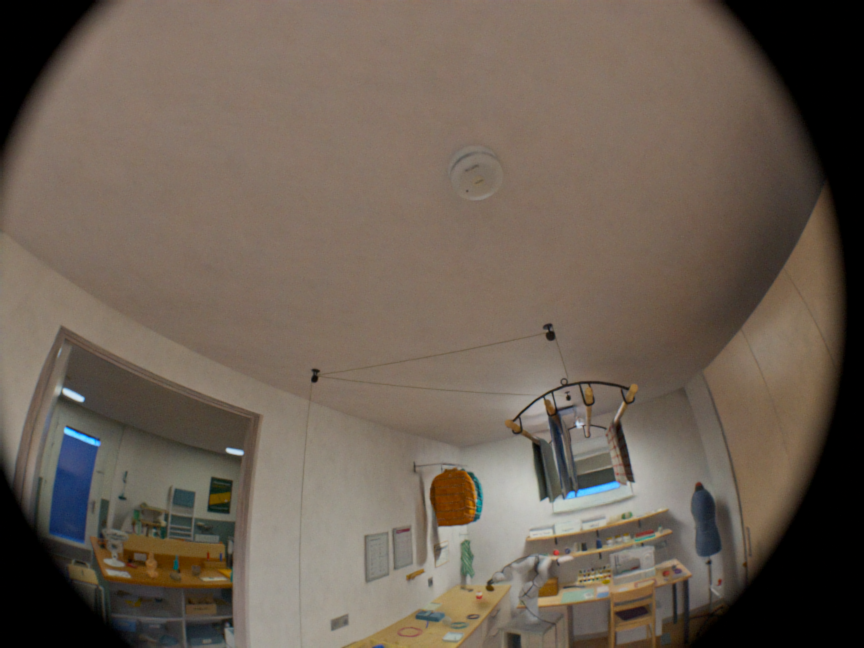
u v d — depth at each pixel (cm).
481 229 72.4
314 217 67.2
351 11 32.9
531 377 160.9
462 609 170.0
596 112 45.9
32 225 50.0
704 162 50.1
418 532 222.2
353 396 172.9
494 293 94.5
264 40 34.6
